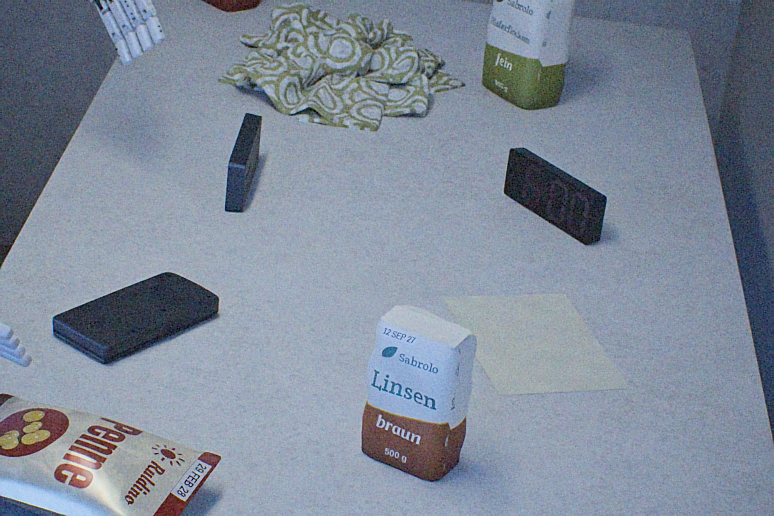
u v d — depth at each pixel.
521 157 2.392
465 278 2.217
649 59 2.935
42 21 3.570
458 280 2.210
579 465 1.885
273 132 2.530
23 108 3.651
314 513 1.764
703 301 2.230
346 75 2.671
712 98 3.511
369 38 2.780
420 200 2.392
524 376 2.029
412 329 1.792
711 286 2.267
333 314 2.106
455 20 2.995
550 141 2.604
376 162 2.480
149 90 2.613
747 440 1.961
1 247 3.772
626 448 1.923
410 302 2.150
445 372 1.777
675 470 1.895
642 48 2.976
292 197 2.360
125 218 2.260
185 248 2.208
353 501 1.788
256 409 1.914
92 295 2.085
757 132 3.023
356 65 2.663
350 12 2.976
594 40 2.984
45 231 2.208
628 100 2.772
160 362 1.975
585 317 2.163
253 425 1.887
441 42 2.900
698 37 3.463
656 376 2.060
